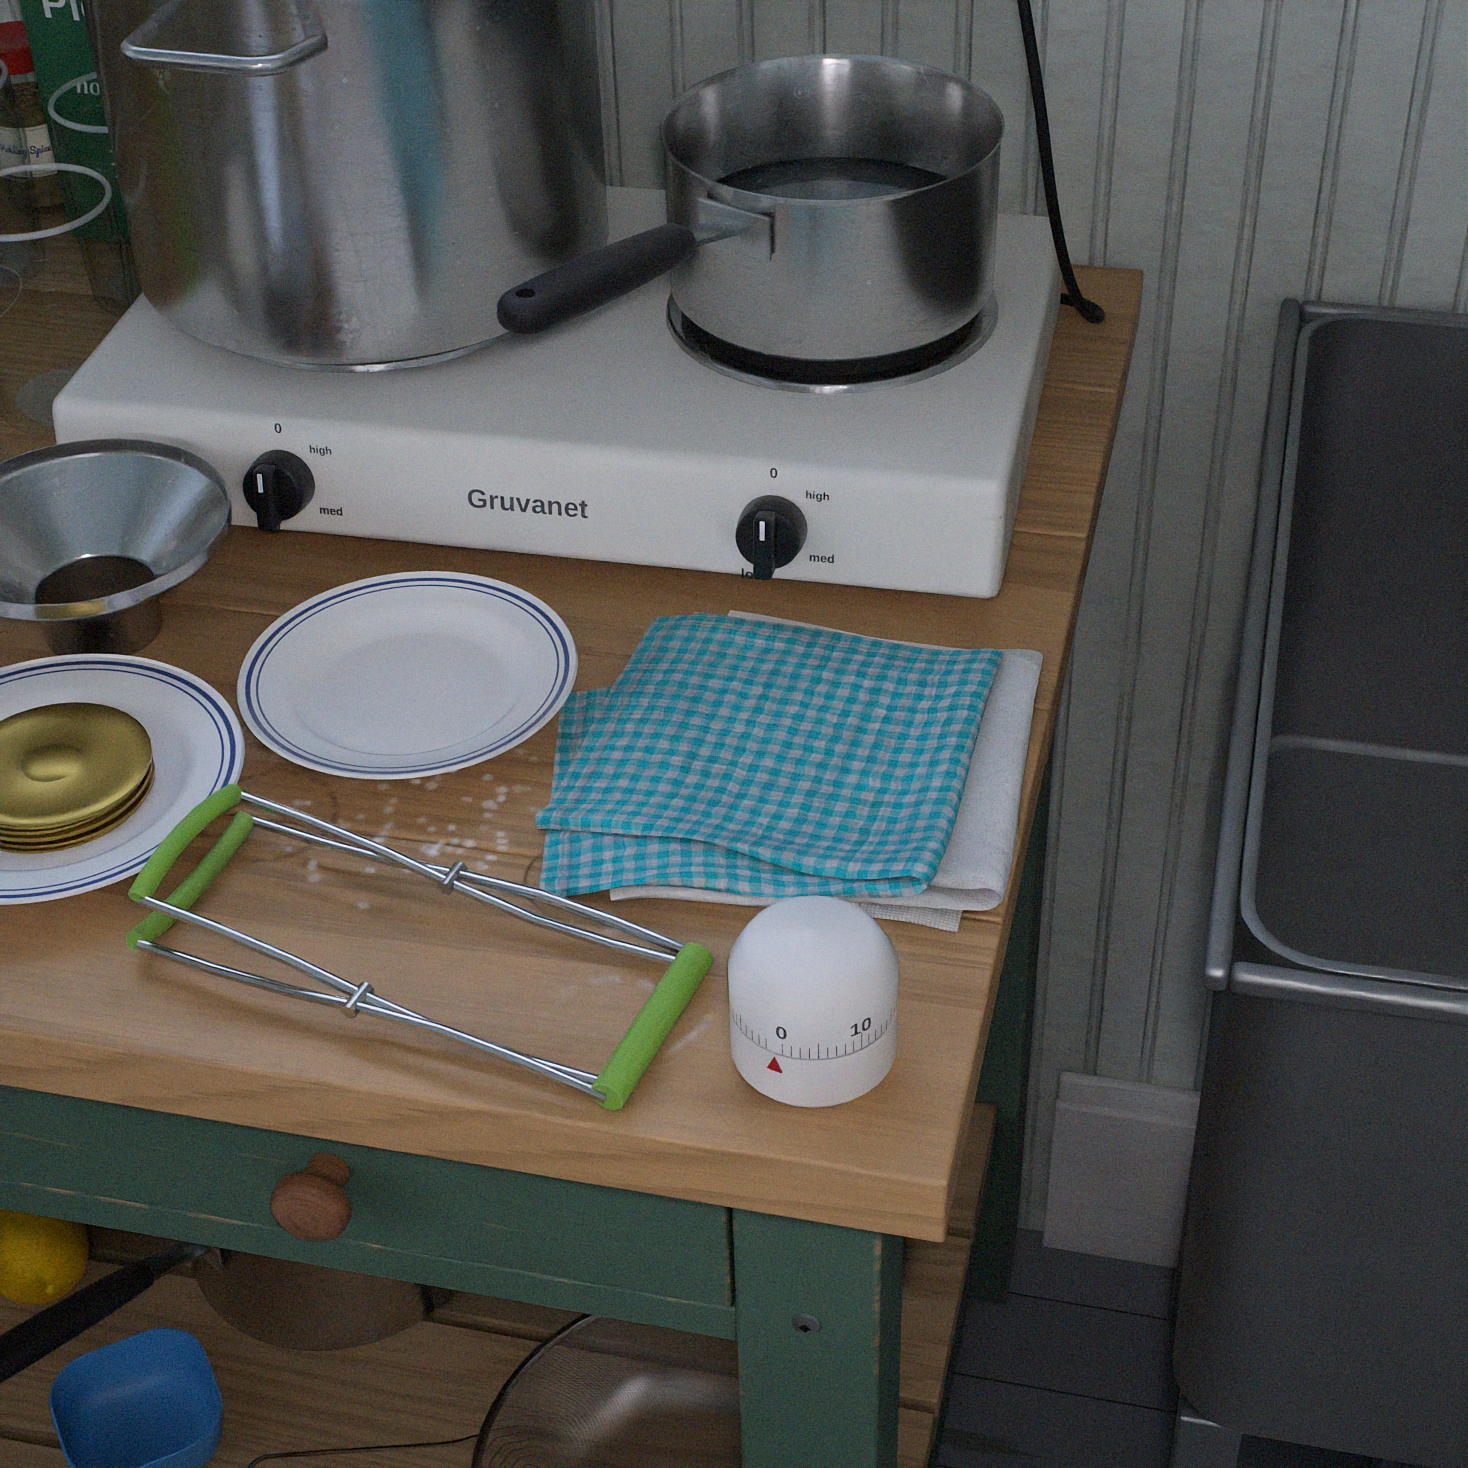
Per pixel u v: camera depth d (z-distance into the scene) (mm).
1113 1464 1738
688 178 1096
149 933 935
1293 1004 935
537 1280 1000
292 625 1080
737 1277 957
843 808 985
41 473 1126
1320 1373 1067
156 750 1029
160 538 1114
